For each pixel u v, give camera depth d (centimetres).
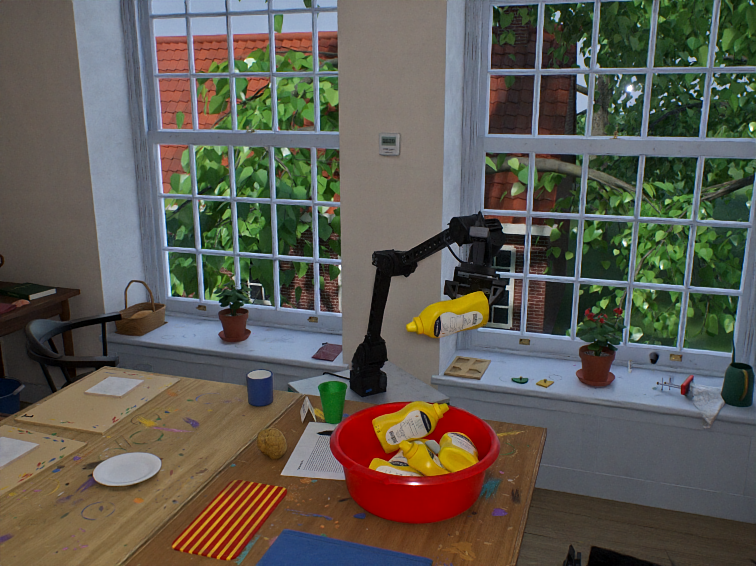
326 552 146.3
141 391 224.4
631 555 263.4
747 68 285.6
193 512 161.1
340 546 148.1
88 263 359.5
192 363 352.4
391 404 183.4
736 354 308.0
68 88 338.0
